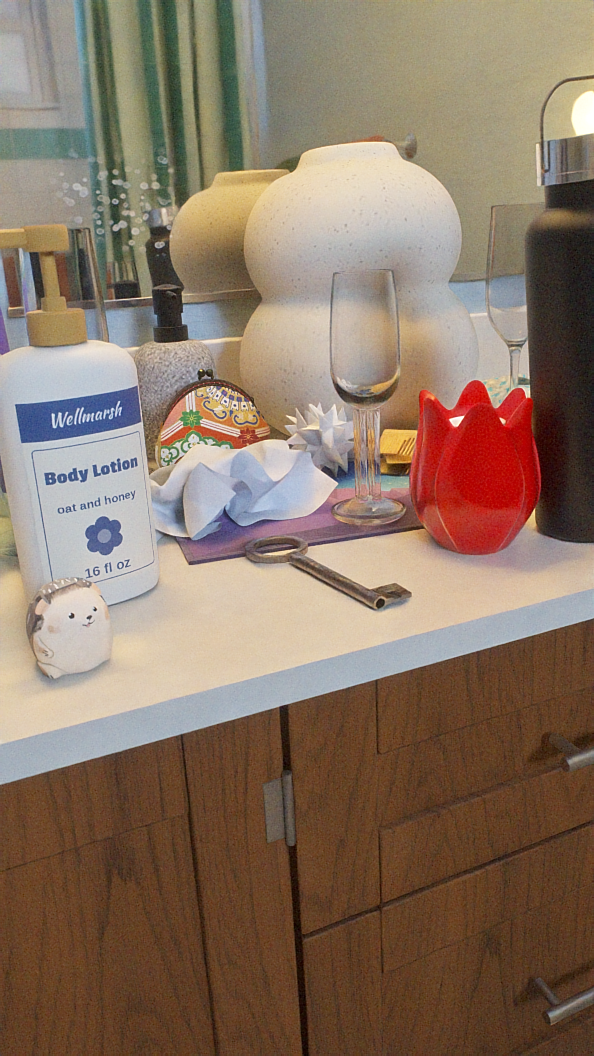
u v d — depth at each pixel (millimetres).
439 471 527
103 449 468
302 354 747
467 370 787
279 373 764
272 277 763
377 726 482
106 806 422
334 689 434
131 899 453
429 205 734
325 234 718
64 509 464
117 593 496
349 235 715
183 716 401
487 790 541
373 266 726
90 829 422
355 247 717
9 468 460
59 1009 455
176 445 725
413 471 553
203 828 450
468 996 600
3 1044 446
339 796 484
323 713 461
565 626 520
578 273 490
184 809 442
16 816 403
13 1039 448
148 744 421
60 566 474
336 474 728
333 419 718
